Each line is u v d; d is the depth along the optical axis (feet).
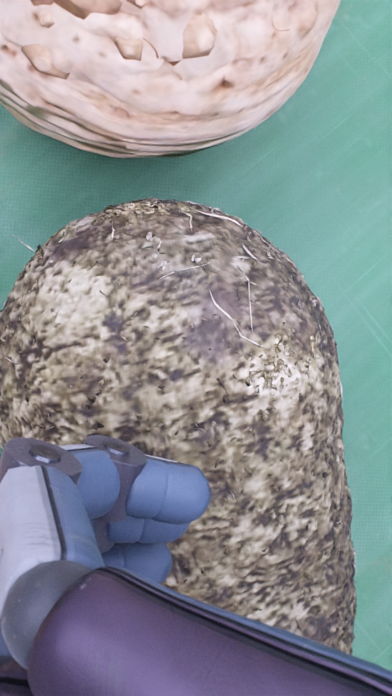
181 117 0.569
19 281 0.632
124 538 0.435
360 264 0.880
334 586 0.621
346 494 0.654
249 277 0.588
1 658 0.267
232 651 0.211
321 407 0.601
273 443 0.568
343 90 0.879
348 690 0.198
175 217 0.617
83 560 0.260
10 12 0.518
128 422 0.539
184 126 0.583
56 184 0.835
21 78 0.564
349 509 0.653
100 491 0.356
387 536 0.884
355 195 0.880
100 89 0.548
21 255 0.830
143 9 0.490
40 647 0.220
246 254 0.606
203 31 0.499
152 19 0.494
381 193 0.885
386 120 0.886
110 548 0.463
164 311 0.550
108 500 0.363
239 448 0.553
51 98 0.570
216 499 0.557
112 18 0.497
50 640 0.219
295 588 0.596
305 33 0.550
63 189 0.836
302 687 0.199
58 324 0.561
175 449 0.542
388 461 0.884
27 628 0.231
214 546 0.563
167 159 0.852
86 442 0.382
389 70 0.888
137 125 0.582
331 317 0.875
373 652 0.882
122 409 0.538
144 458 0.390
